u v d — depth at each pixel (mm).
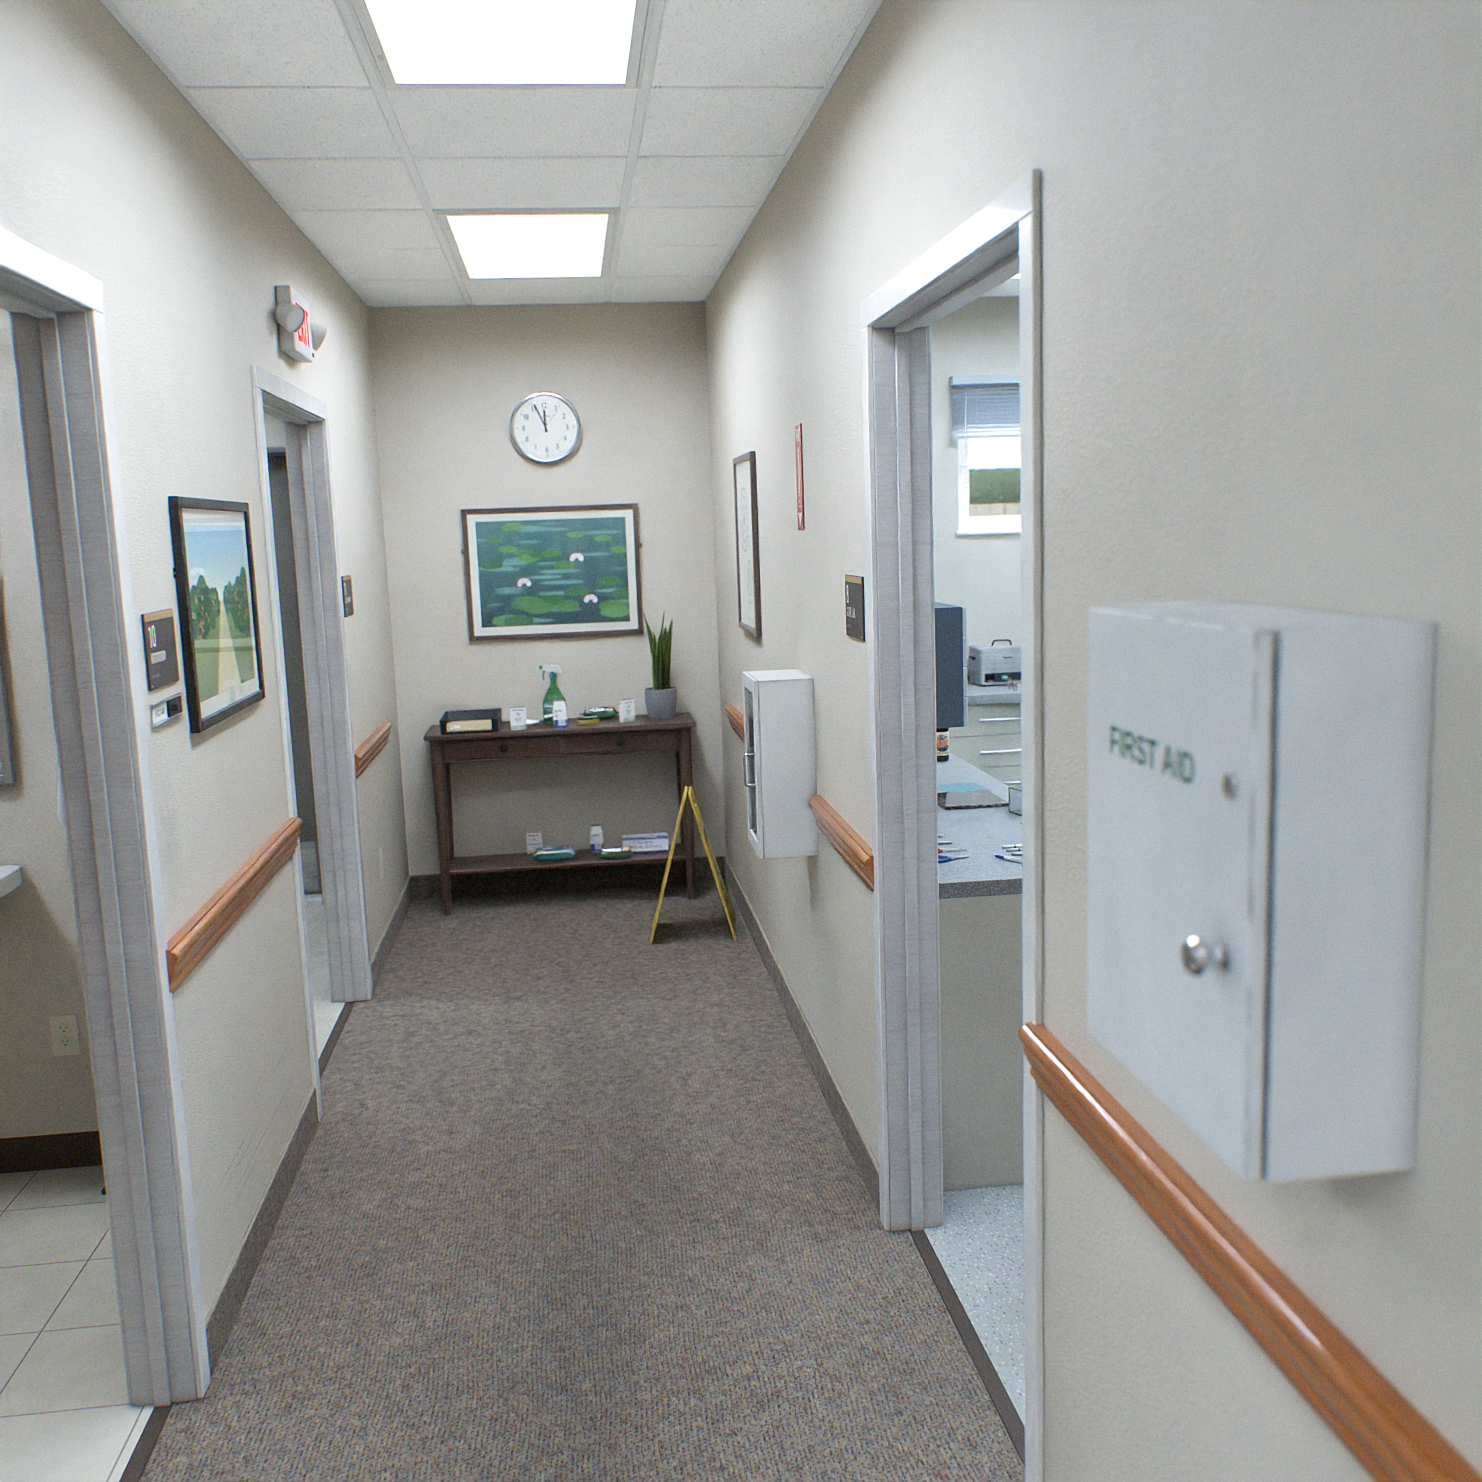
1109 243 1715
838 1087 3914
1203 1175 1589
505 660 6476
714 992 5099
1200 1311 1616
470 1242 3355
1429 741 1119
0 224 2101
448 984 5299
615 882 6679
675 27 2863
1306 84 1254
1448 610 1091
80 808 2581
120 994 2627
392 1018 4945
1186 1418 1672
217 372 3389
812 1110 4041
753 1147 3814
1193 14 1463
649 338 6343
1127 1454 1871
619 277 5663
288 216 4417
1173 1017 1282
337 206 4288
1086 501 1836
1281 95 1297
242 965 3326
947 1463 2508
